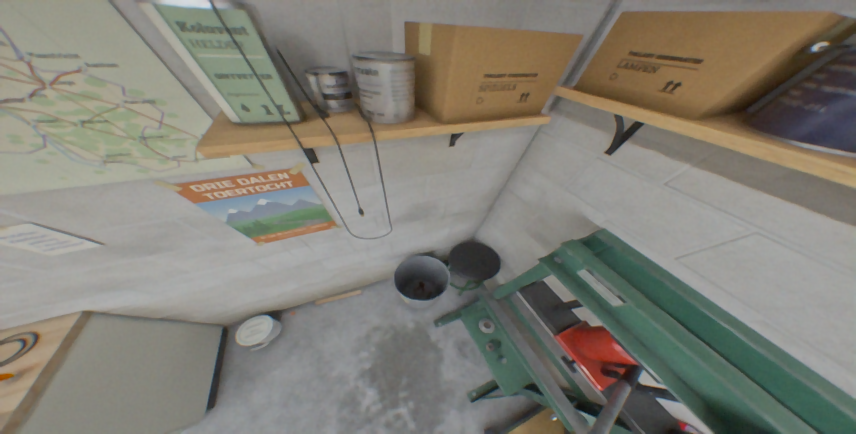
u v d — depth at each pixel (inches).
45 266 23.55
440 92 14.85
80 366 29.73
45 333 29.24
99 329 32.91
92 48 12.48
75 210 19.72
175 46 10.10
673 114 14.19
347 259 48.61
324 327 59.22
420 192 36.46
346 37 16.13
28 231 19.71
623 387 17.19
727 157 17.83
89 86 13.62
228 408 46.19
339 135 13.62
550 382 29.38
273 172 23.42
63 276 25.46
